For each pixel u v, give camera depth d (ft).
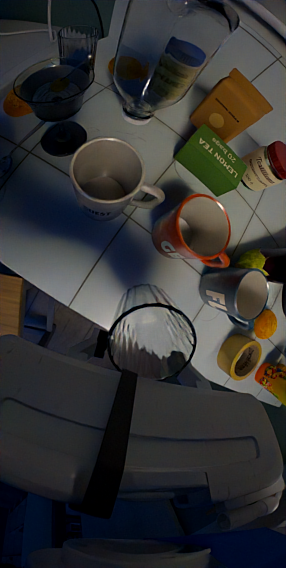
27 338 3.260
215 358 1.149
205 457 0.211
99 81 0.649
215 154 0.732
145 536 1.299
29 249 0.752
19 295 1.249
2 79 0.462
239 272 0.749
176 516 1.443
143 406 0.271
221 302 0.819
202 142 0.704
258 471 0.180
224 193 0.889
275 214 1.127
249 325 0.844
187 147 0.725
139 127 0.778
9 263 0.733
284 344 1.408
